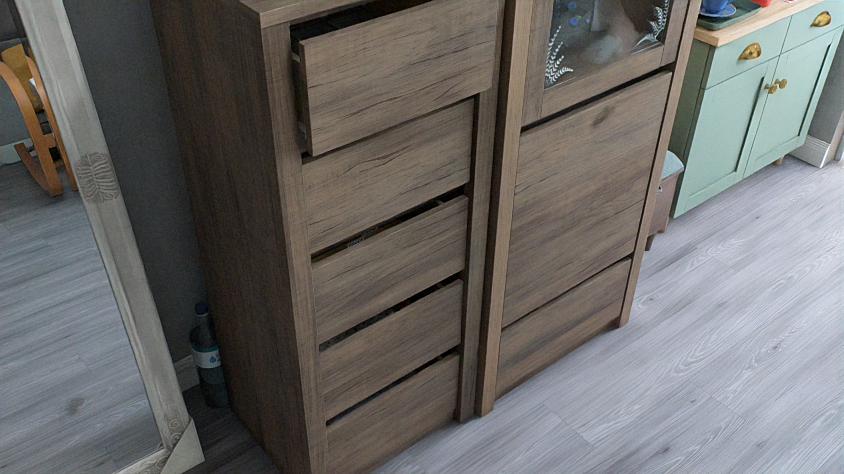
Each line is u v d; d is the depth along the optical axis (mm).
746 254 2780
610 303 2378
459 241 1811
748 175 2969
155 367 1919
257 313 1736
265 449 2101
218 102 1458
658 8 1822
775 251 2794
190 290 2141
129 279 1790
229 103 1420
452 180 1692
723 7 2443
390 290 1741
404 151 1559
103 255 1736
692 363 2382
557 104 1747
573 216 2012
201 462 2097
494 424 2200
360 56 1318
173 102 1646
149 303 1831
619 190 2092
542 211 1914
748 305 2580
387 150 1529
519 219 1870
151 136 1850
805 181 3130
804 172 3179
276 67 1269
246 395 2049
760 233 2872
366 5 1743
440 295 1866
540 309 2157
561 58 1692
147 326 1861
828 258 2767
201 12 1366
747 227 2899
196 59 1462
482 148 1683
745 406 2258
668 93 2012
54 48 1519
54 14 1490
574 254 2107
